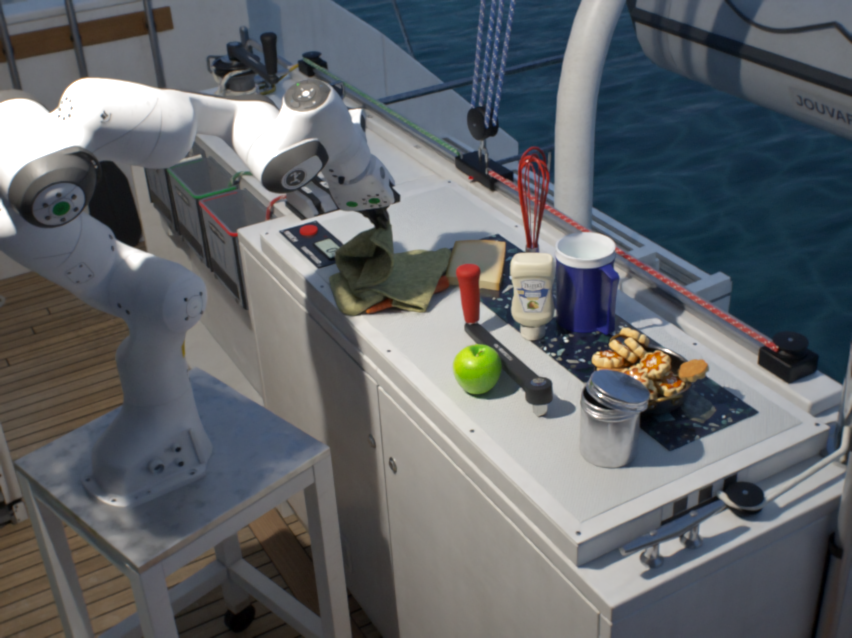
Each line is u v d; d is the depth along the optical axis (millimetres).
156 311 1661
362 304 1951
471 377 1701
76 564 2679
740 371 1762
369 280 1994
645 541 1439
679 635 1513
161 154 1521
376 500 2100
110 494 1817
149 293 1662
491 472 1616
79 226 1560
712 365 1778
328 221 2299
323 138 1697
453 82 3514
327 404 2192
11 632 2499
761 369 1788
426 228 2248
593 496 1521
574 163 2503
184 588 2299
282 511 2772
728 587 1523
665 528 1456
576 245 1889
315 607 2519
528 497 1533
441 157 2596
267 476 1852
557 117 2483
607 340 1851
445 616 1953
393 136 2734
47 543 1984
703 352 1814
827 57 2638
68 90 1459
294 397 2381
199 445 1861
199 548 1767
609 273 1805
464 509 1735
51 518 1973
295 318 2211
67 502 1820
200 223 2671
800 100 2760
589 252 1894
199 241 2735
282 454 1901
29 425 3182
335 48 5180
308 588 2571
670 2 3061
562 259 1826
